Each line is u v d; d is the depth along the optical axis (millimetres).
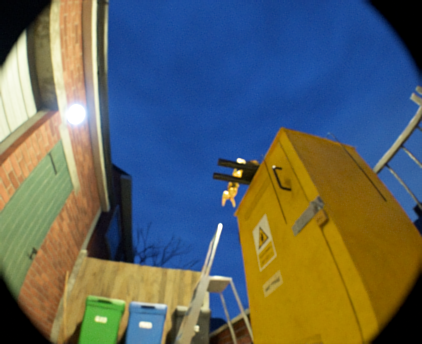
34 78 1717
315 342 468
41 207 1942
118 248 7901
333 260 489
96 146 3034
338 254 477
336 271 471
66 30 1720
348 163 807
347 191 644
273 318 679
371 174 794
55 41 1611
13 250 1520
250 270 942
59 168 2202
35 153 1717
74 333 2307
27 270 1744
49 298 2214
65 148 2257
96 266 3064
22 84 1570
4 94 1375
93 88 2453
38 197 1868
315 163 726
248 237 1036
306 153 766
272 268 762
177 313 2346
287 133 859
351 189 660
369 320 345
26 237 1721
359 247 468
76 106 2319
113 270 3100
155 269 3290
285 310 627
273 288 725
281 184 815
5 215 1400
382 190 719
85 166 2918
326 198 584
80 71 2222
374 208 613
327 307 468
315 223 584
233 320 1986
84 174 2929
